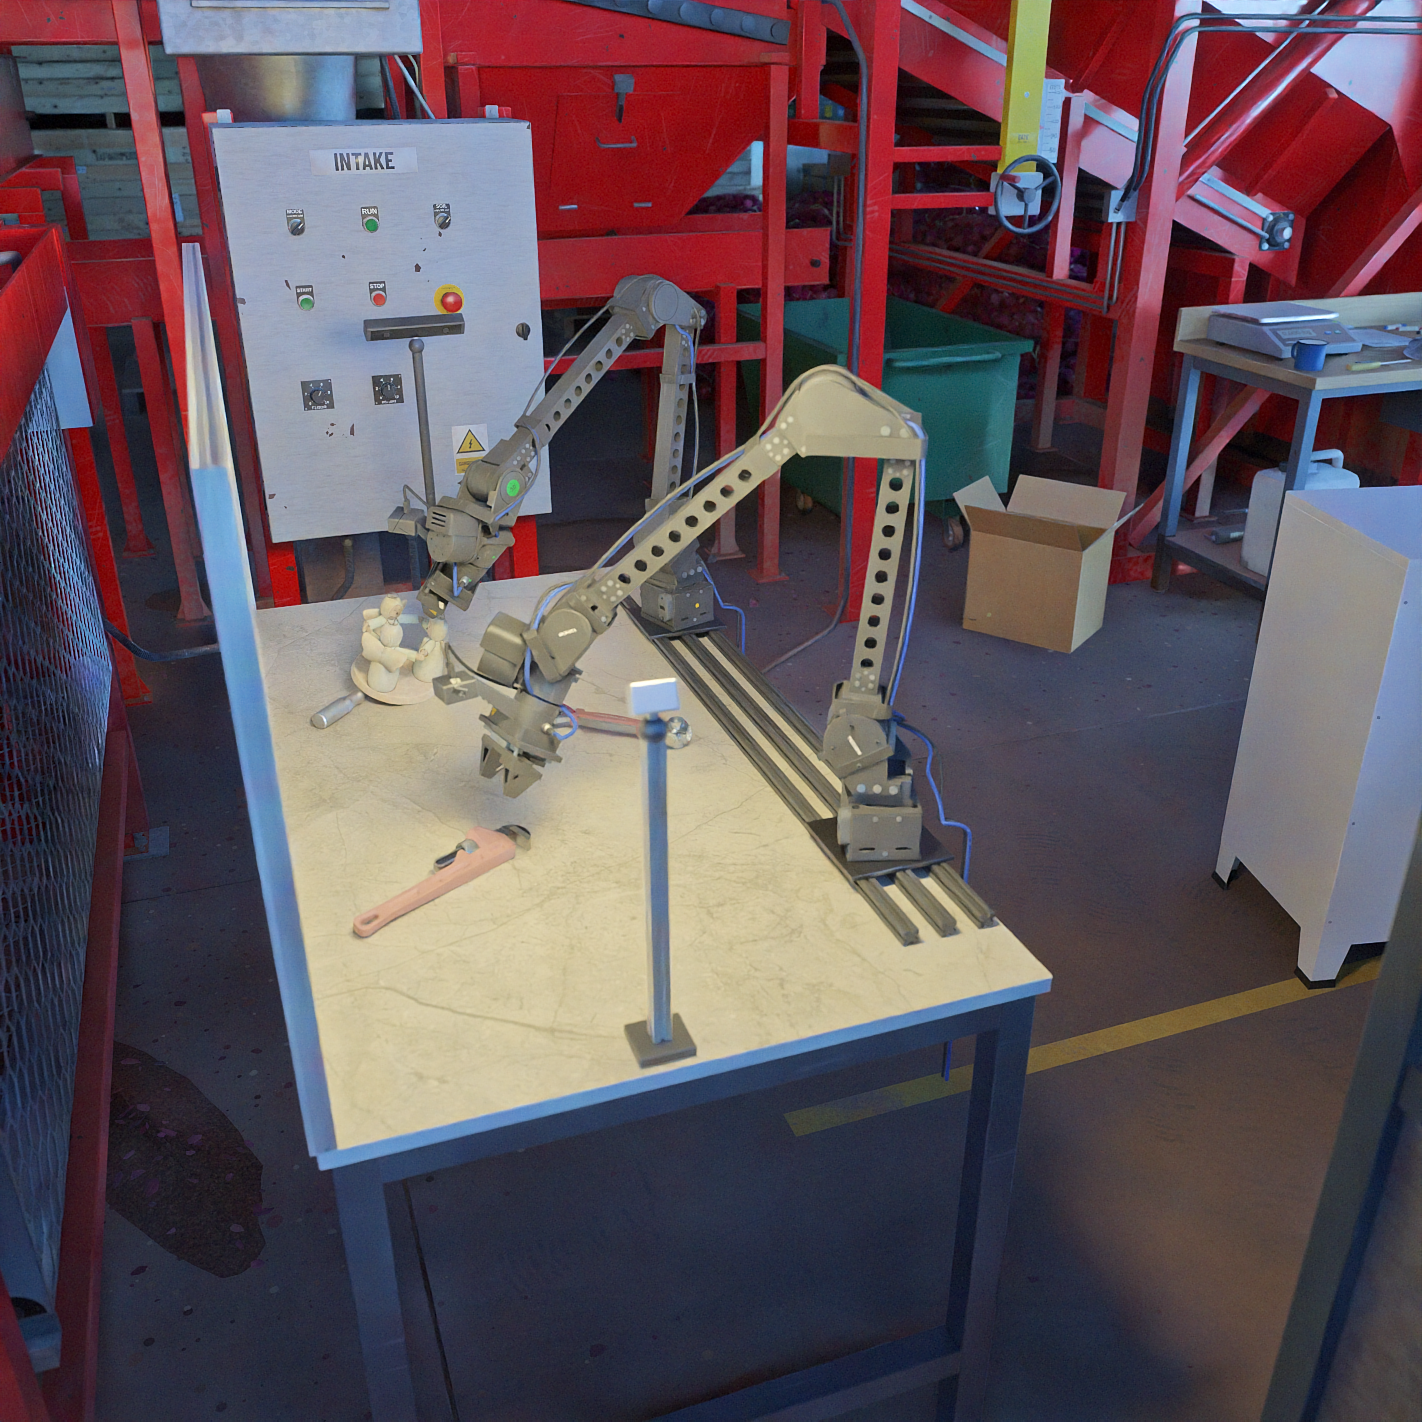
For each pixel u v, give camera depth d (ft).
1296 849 8.989
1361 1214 3.406
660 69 13.630
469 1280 6.806
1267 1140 7.673
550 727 5.298
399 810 5.875
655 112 13.993
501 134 8.595
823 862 5.483
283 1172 7.475
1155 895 9.947
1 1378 4.000
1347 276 15.450
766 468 4.824
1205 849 10.527
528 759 5.364
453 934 5.035
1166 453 21.139
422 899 5.180
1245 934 9.496
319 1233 7.082
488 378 9.202
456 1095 4.247
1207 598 15.471
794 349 16.448
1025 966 4.846
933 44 14.446
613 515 18.378
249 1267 6.877
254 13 8.200
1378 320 15.261
